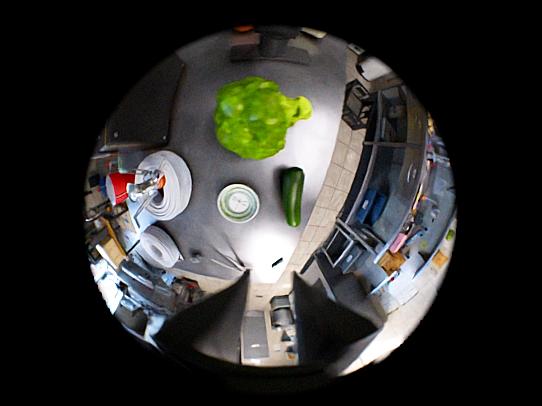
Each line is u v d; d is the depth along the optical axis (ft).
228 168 0.714
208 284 6.512
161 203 0.576
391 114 1.609
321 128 0.638
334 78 0.385
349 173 3.863
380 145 2.371
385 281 2.306
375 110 2.320
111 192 0.258
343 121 2.810
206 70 0.285
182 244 0.969
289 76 0.410
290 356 4.521
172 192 0.551
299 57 0.273
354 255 3.652
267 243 1.072
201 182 0.726
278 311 6.974
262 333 7.885
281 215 0.942
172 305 3.795
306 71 0.375
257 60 0.305
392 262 1.732
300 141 0.681
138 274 3.535
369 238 4.266
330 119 0.600
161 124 0.367
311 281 5.072
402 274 1.870
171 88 0.248
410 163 1.231
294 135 0.657
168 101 0.307
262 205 0.878
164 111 0.329
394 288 1.954
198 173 0.692
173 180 0.523
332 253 6.239
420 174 0.980
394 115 1.505
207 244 0.999
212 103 0.467
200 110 0.474
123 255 1.708
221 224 0.912
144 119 0.212
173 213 0.622
